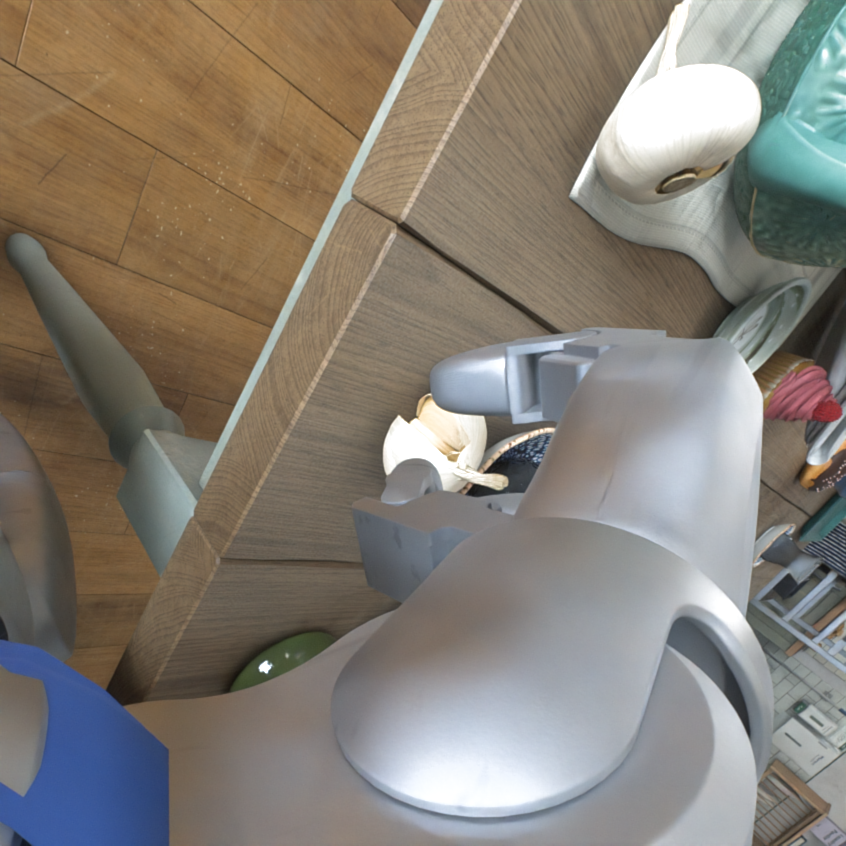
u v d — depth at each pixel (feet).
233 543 1.011
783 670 14.456
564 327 1.145
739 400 0.387
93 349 2.022
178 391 3.793
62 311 2.233
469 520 0.472
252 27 2.783
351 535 1.193
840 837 13.179
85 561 4.251
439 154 0.758
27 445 1.748
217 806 0.200
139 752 0.205
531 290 1.023
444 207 0.814
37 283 2.437
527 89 0.769
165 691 1.179
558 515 0.350
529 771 0.186
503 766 0.188
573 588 0.254
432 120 0.763
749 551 0.411
